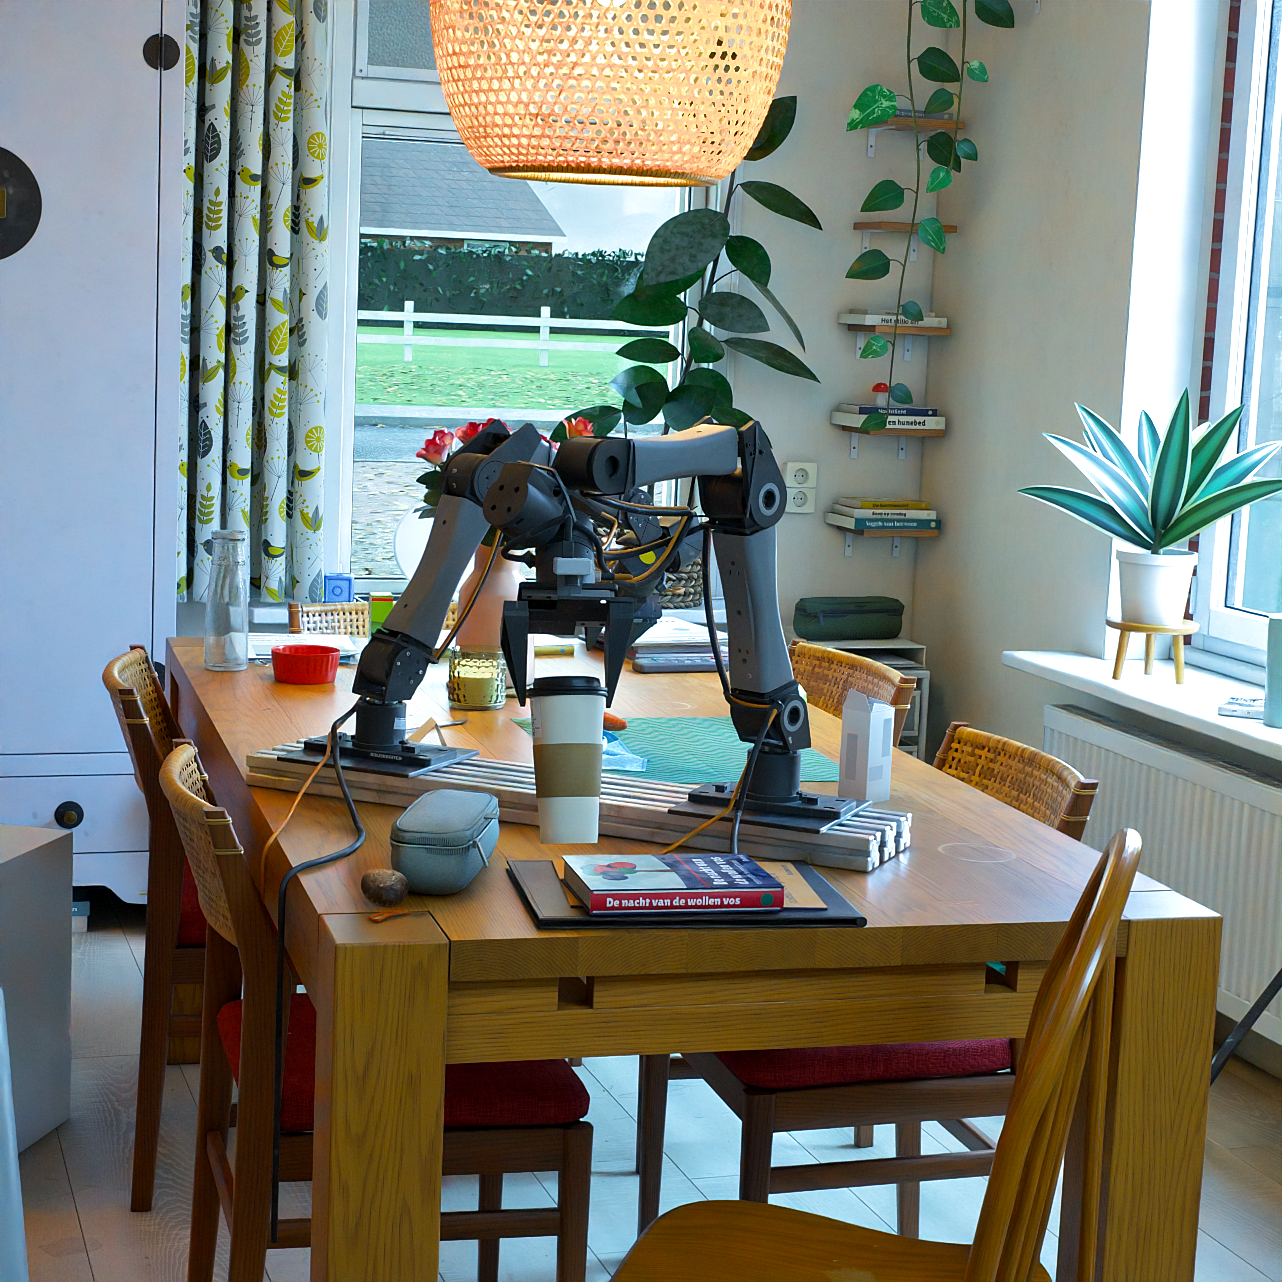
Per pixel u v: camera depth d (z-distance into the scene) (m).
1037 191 5.401
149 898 3.535
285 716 3.543
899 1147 3.578
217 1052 3.179
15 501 4.895
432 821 2.547
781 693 2.782
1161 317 5.044
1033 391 5.422
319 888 2.540
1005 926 2.524
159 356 4.941
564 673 4.064
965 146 5.314
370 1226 2.382
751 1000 2.480
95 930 5.142
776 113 5.531
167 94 4.868
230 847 2.719
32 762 4.984
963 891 2.653
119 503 4.962
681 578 5.632
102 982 4.766
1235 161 4.945
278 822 2.843
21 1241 1.779
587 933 2.408
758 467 2.682
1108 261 5.099
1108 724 4.881
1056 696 5.325
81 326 4.884
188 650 4.133
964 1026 2.551
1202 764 4.498
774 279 5.796
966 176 5.742
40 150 4.808
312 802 2.962
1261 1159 4.046
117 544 4.973
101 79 4.824
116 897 5.423
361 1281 2.388
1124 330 5.036
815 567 5.944
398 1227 2.390
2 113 4.775
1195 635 5.139
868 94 5.391
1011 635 5.529
